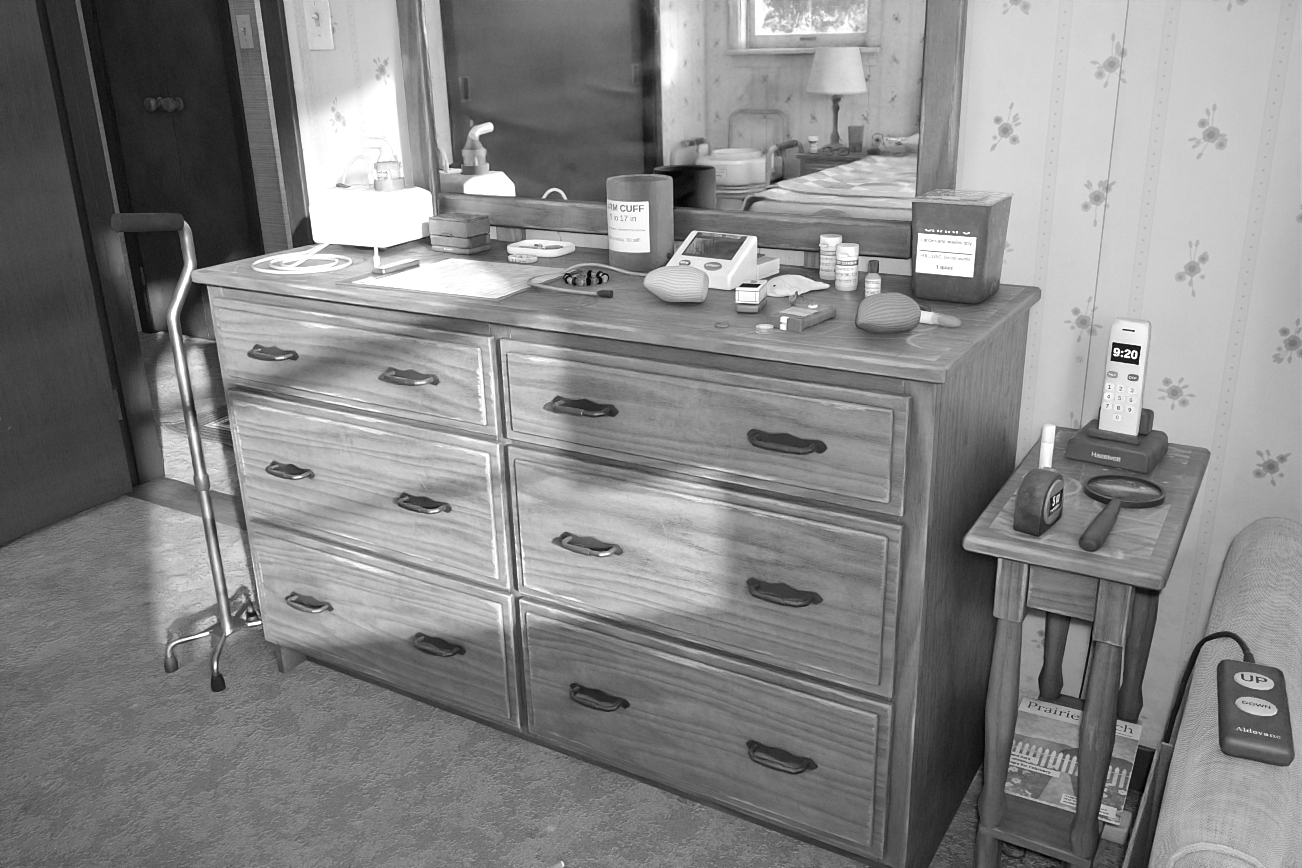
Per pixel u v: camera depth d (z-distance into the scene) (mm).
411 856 1668
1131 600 1250
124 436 3026
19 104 2604
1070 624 1748
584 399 1510
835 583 1393
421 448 1708
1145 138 1484
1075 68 1502
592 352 1490
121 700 2086
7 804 1806
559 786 1815
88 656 2239
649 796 1785
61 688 2130
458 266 1827
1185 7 1415
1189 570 1627
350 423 1784
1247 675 934
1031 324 1637
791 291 1576
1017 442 1703
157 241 4548
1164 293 1530
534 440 1590
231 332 1861
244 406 1904
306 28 2190
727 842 1679
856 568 1370
